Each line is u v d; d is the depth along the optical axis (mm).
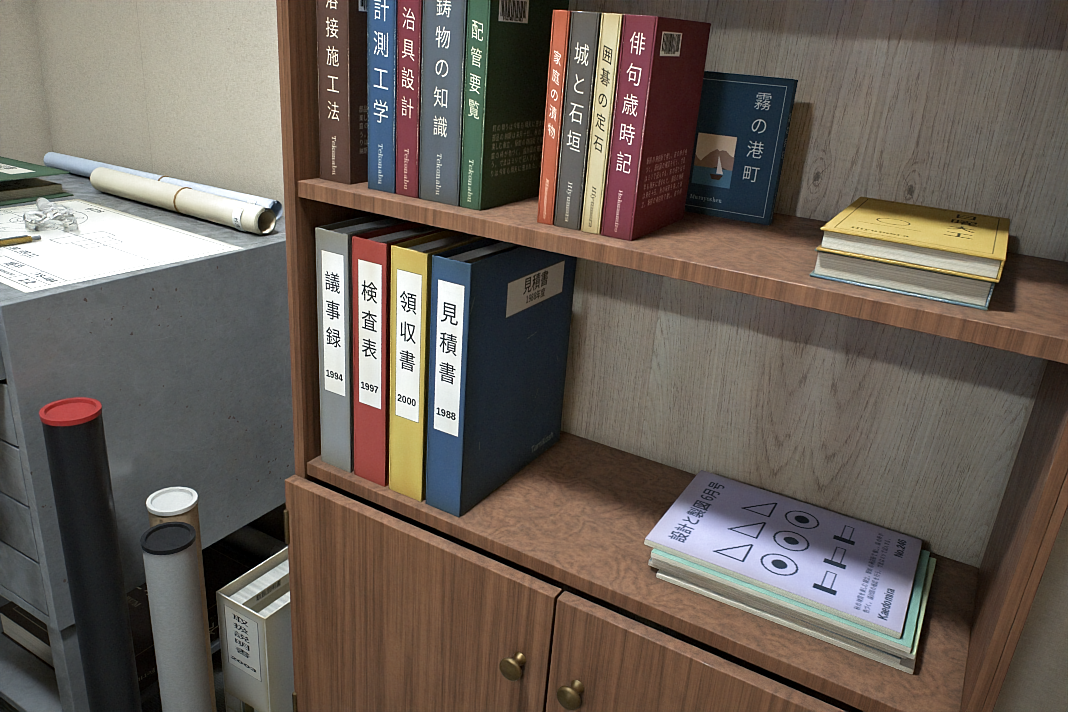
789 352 1009
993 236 704
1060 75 793
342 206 1021
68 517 963
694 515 948
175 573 1012
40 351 961
